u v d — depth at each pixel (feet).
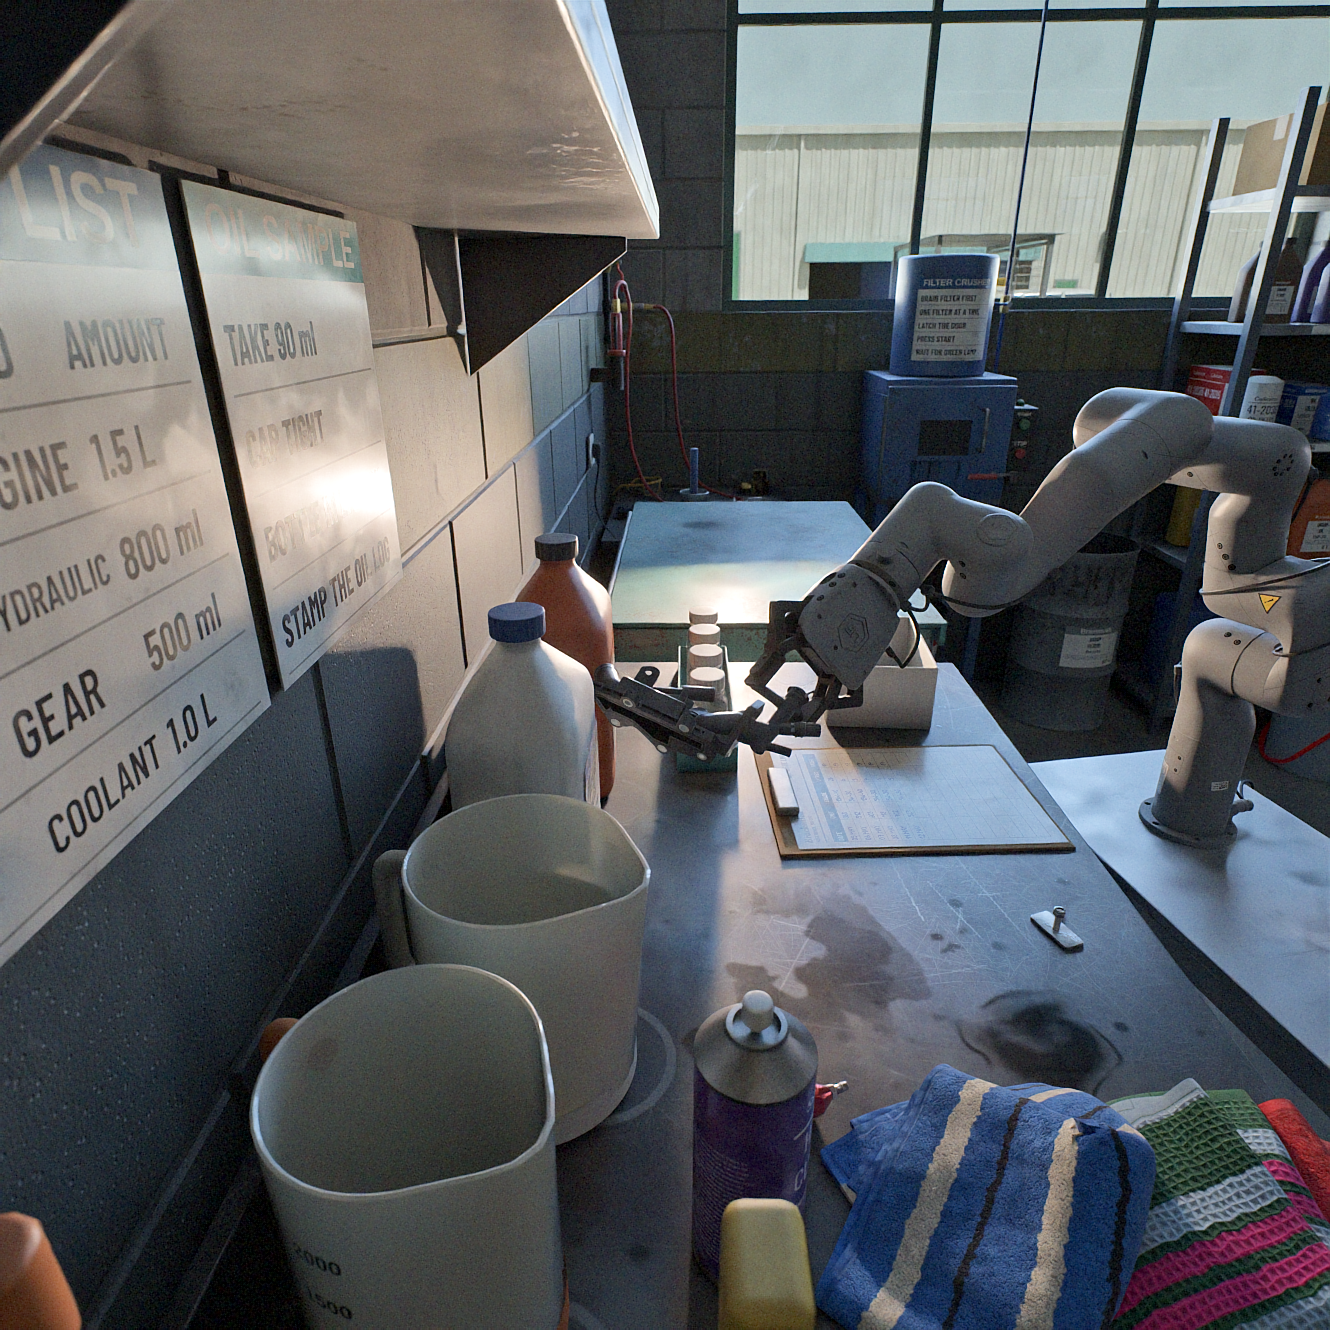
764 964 2.403
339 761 2.198
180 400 1.469
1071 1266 1.453
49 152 1.165
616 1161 1.854
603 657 2.987
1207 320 9.511
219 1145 1.625
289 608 1.876
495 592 4.006
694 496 8.031
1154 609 10.279
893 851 2.874
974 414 8.620
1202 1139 1.636
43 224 1.154
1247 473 3.095
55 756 1.178
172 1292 1.476
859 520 6.861
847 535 6.420
